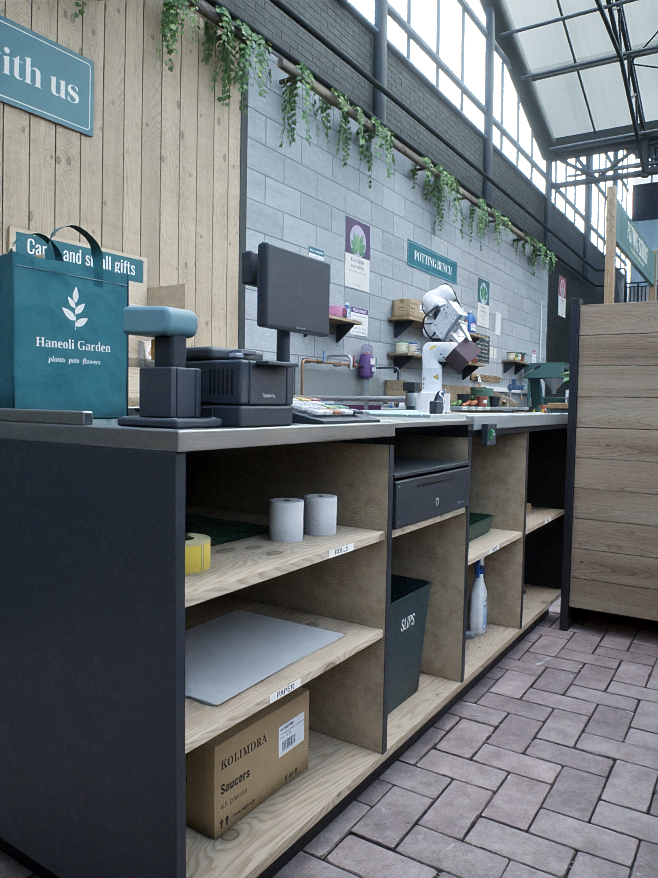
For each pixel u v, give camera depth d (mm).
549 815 1445
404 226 6608
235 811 1223
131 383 3537
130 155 3752
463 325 2517
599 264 14898
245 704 1097
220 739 1198
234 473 1698
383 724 1485
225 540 1328
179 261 4106
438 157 7454
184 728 944
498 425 2005
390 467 1458
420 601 1774
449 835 1378
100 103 3563
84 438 1016
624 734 1816
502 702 2011
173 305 3761
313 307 1559
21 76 3157
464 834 1382
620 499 2536
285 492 1612
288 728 1354
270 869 1235
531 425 2296
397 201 6463
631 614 2527
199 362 1070
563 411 4132
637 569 2511
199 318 4275
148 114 3845
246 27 4143
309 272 1540
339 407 1406
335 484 1532
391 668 1668
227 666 1241
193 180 4172
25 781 1143
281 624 1483
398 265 6535
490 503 2387
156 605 941
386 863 1288
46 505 1076
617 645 2500
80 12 3377
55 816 1099
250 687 1163
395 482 1473
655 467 2465
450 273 7597
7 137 3132
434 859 1301
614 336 2528
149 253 3904
